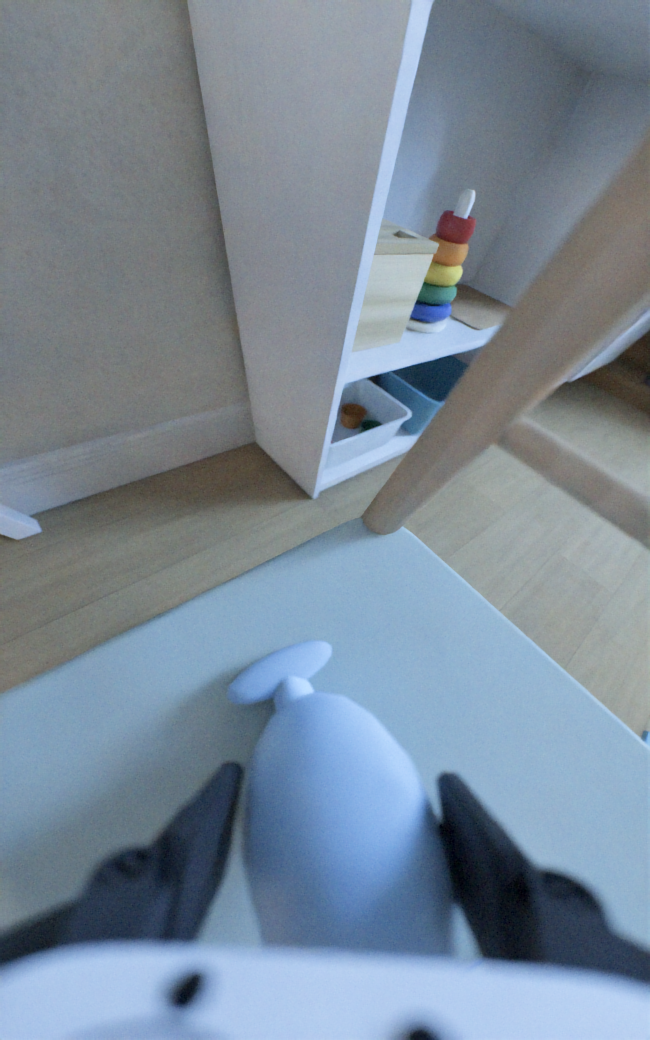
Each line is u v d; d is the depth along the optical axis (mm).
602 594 726
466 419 101
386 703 142
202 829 65
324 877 64
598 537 837
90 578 545
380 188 225
